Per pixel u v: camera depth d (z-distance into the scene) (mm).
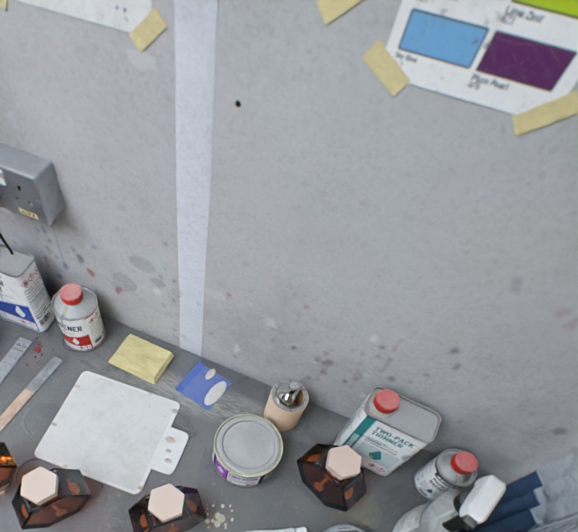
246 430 772
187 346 906
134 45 463
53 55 511
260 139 488
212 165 540
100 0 440
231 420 776
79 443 806
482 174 421
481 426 716
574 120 359
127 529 745
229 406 861
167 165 569
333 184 494
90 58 495
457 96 379
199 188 575
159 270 748
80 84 527
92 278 855
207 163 540
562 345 532
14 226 826
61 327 852
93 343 892
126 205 658
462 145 409
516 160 399
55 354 899
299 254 594
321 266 594
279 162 500
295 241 579
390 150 439
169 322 864
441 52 360
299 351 763
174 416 840
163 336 916
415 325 606
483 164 414
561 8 311
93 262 811
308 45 397
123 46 469
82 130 581
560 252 447
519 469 764
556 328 518
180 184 583
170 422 834
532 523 696
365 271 570
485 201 439
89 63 501
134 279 799
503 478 806
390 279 563
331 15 371
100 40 474
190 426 838
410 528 696
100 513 755
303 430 844
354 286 597
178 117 507
